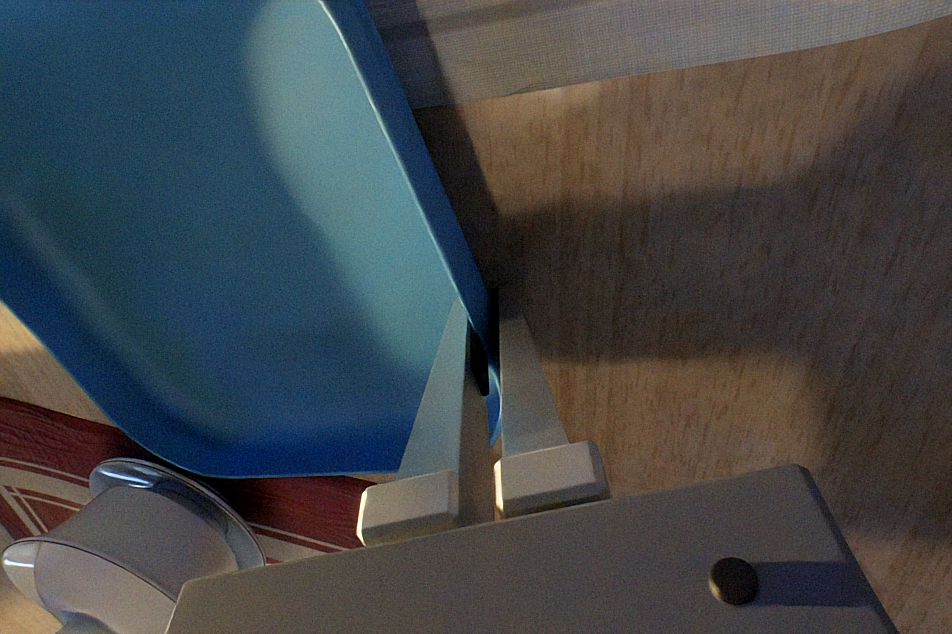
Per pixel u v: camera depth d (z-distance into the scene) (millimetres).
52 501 379
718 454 204
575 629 84
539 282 184
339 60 158
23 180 217
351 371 229
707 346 181
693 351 183
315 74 163
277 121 174
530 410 132
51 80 188
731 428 196
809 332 169
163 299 234
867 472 191
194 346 246
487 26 145
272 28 158
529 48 145
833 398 179
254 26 159
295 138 176
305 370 236
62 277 238
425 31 150
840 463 192
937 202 141
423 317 203
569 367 200
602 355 193
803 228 152
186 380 262
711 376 186
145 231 215
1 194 222
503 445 125
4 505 400
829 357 171
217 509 310
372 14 151
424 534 113
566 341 194
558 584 89
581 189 163
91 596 258
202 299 228
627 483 225
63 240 231
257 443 262
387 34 153
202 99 177
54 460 345
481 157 166
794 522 86
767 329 172
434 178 158
